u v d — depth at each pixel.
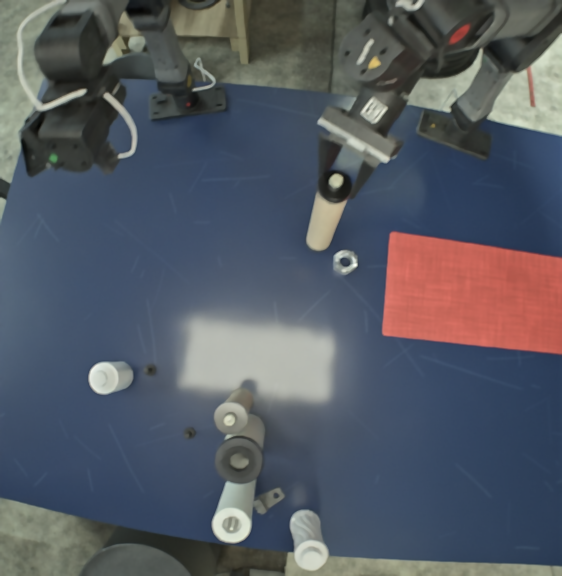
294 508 0.783
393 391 0.815
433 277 0.846
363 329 0.834
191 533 0.777
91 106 0.422
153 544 0.973
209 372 0.825
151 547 0.949
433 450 0.795
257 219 0.870
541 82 1.853
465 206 0.870
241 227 0.868
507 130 0.898
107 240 0.868
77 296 0.851
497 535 0.765
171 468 0.797
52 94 0.412
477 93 0.672
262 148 0.894
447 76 1.856
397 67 0.369
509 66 0.536
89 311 0.846
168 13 0.604
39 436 0.808
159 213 0.875
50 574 1.538
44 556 1.550
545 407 0.803
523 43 0.497
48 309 0.848
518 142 0.894
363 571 1.532
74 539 1.562
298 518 0.740
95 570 0.954
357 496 0.784
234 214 0.872
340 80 1.853
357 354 0.827
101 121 0.441
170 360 0.829
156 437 0.807
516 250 0.854
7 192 0.963
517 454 0.790
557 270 0.845
